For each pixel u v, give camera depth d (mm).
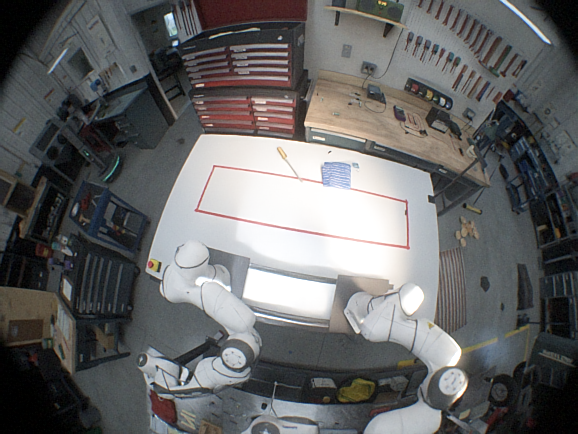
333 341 1398
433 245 974
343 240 991
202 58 913
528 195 2170
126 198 1915
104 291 945
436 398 169
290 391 978
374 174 1158
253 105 1294
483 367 970
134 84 1530
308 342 1397
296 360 1324
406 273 914
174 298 488
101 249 1068
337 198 1085
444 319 1393
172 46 2862
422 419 151
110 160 1896
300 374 1028
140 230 1578
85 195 1037
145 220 1648
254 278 908
